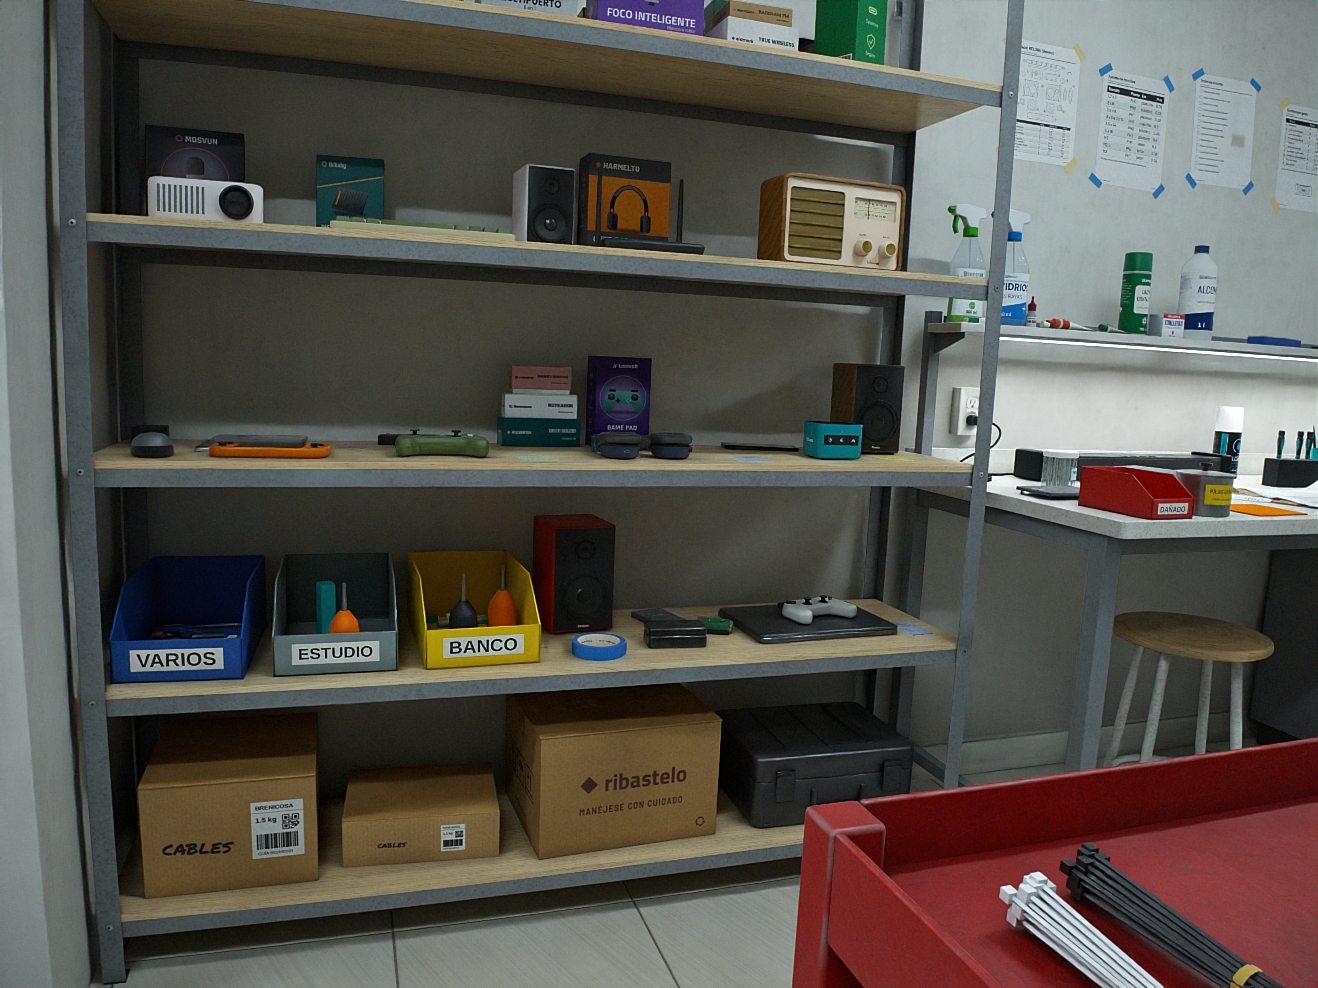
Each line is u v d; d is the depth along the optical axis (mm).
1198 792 446
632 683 1701
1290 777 466
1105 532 1644
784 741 1951
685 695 1952
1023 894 344
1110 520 1632
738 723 2051
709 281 2000
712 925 1757
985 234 2259
